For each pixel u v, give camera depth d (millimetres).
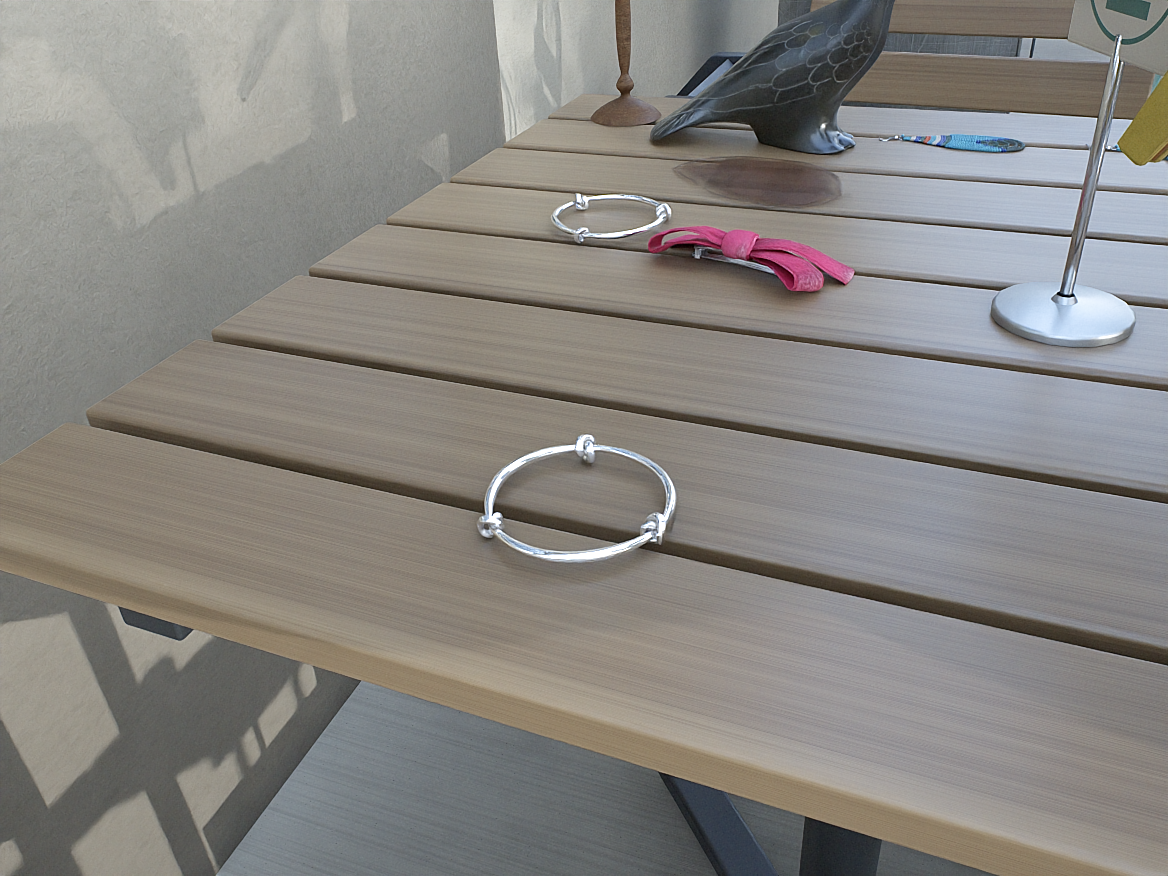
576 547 354
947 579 329
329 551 360
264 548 364
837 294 519
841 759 271
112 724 896
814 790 268
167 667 953
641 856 1064
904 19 1181
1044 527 349
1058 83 1131
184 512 386
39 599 800
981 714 281
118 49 792
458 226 639
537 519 379
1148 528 346
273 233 1003
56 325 776
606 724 289
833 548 346
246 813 1108
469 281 561
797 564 341
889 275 542
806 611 320
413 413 440
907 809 258
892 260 553
